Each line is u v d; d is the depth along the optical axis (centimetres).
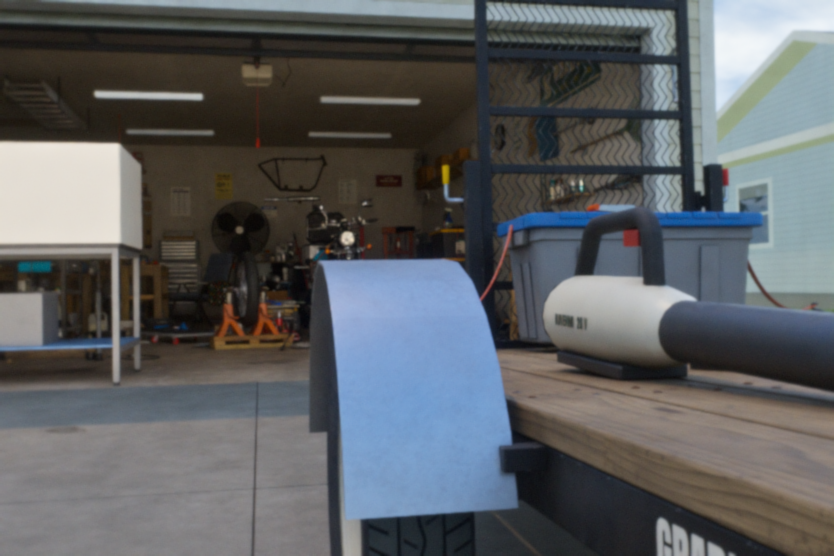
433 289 100.0
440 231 1015.5
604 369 123.7
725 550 52.6
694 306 107.3
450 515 89.4
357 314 94.2
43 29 481.3
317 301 129.5
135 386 470.9
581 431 75.3
